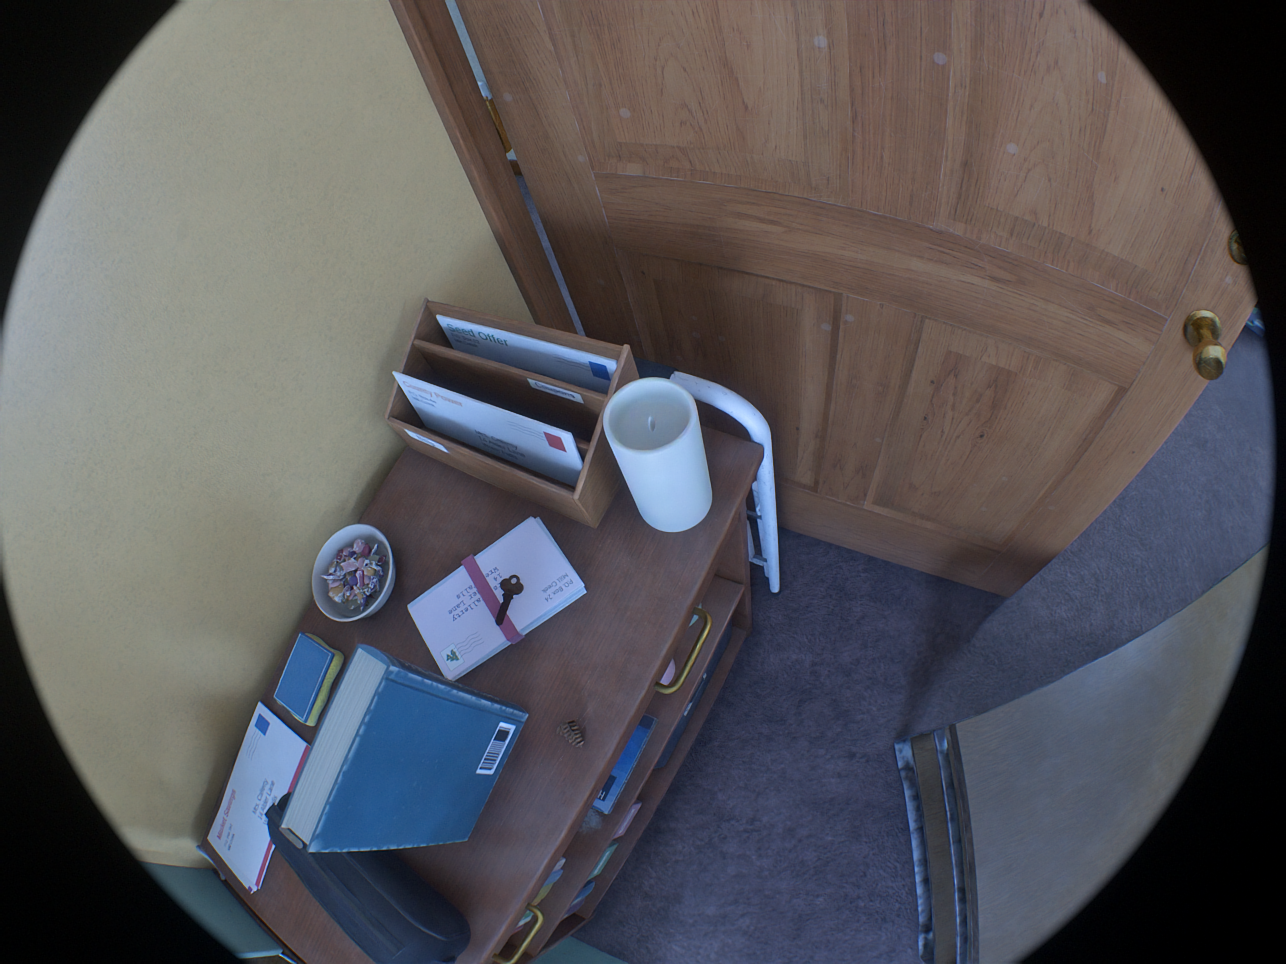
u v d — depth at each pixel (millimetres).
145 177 310
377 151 539
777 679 1217
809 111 499
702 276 797
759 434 602
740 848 1029
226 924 368
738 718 1189
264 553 573
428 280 689
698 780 1132
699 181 645
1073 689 671
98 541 361
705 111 552
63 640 317
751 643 1272
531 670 536
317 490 629
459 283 740
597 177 705
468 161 648
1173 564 1049
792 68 460
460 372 651
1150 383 508
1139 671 637
